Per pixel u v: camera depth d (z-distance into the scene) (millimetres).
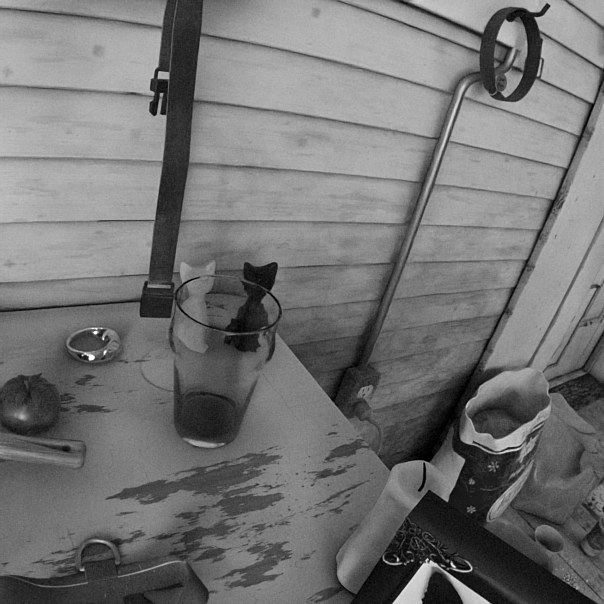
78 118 476
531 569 228
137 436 432
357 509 422
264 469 437
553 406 1377
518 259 1066
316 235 734
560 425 1302
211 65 518
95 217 541
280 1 515
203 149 567
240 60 532
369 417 930
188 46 378
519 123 833
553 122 878
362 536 339
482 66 649
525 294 1124
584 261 1204
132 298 627
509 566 227
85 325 551
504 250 1018
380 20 593
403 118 692
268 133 602
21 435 357
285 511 403
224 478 418
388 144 709
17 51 408
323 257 760
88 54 446
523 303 1143
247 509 395
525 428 1012
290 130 616
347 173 694
